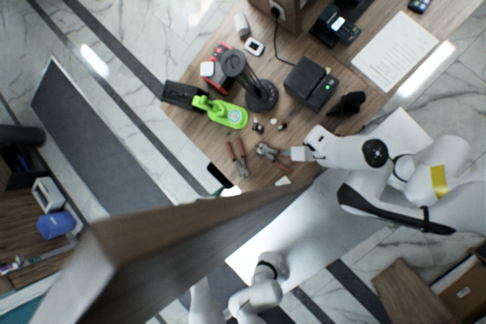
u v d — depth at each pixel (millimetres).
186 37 1935
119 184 2295
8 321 1796
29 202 2503
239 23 977
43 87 2599
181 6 1929
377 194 507
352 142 483
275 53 993
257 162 1064
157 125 2094
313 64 832
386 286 1426
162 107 1206
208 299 638
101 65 2270
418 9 798
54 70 2514
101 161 2356
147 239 81
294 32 940
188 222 107
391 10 840
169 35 1987
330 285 1710
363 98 774
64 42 2436
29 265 1962
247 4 1020
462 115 1359
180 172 2052
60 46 2462
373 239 1590
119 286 78
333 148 540
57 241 2419
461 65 1337
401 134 959
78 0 2327
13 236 2115
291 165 1016
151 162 2147
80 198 2515
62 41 2446
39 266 2097
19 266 1855
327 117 953
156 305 225
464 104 1350
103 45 2245
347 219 1057
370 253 1603
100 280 68
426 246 1481
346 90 920
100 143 2340
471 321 1152
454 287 1336
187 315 2161
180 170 2051
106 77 2257
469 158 1364
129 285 87
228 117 1030
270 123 1031
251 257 1226
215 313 581
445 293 1361
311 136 578
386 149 460
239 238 319
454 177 613
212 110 939
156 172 2137
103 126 2311
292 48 974
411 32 825
